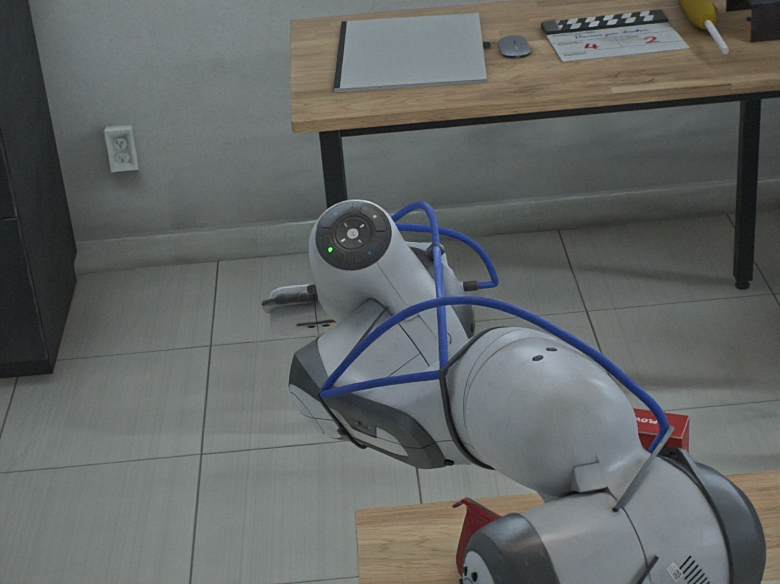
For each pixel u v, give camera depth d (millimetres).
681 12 3254
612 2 3344
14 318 3447
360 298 1402
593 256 3909
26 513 3113
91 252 4001
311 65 3134
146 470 3215
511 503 2030
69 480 3204
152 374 3555
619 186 4013
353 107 2916
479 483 3090
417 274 1368
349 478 3138
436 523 2004
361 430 1291
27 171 3467
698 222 4032
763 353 3443
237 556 2942
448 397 1174
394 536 1987
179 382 3515
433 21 3292
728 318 3589
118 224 3980
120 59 3765
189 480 3172
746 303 3643
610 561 1020
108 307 3856
